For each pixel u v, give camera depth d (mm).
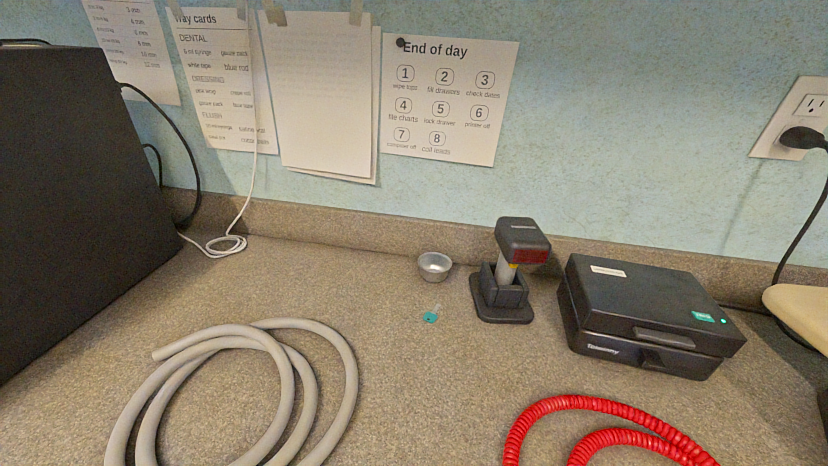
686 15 431
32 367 446
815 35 418
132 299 563
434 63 515
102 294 529
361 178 630
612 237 615
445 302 587
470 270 673
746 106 470
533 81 504
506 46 485
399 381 448
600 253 614
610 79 483
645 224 589
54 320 465
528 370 472
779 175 508
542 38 473
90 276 507
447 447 378
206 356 459
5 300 409
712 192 539
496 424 403
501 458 370
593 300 459
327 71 550
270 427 372
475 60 502
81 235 487
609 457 376
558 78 495
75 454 358
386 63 528
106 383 430
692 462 361
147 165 582
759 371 487
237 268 648
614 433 382
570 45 471
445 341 511
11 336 419
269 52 552
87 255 499
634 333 434
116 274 548
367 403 420
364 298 588
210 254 685
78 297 493
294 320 515
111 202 526
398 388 439
